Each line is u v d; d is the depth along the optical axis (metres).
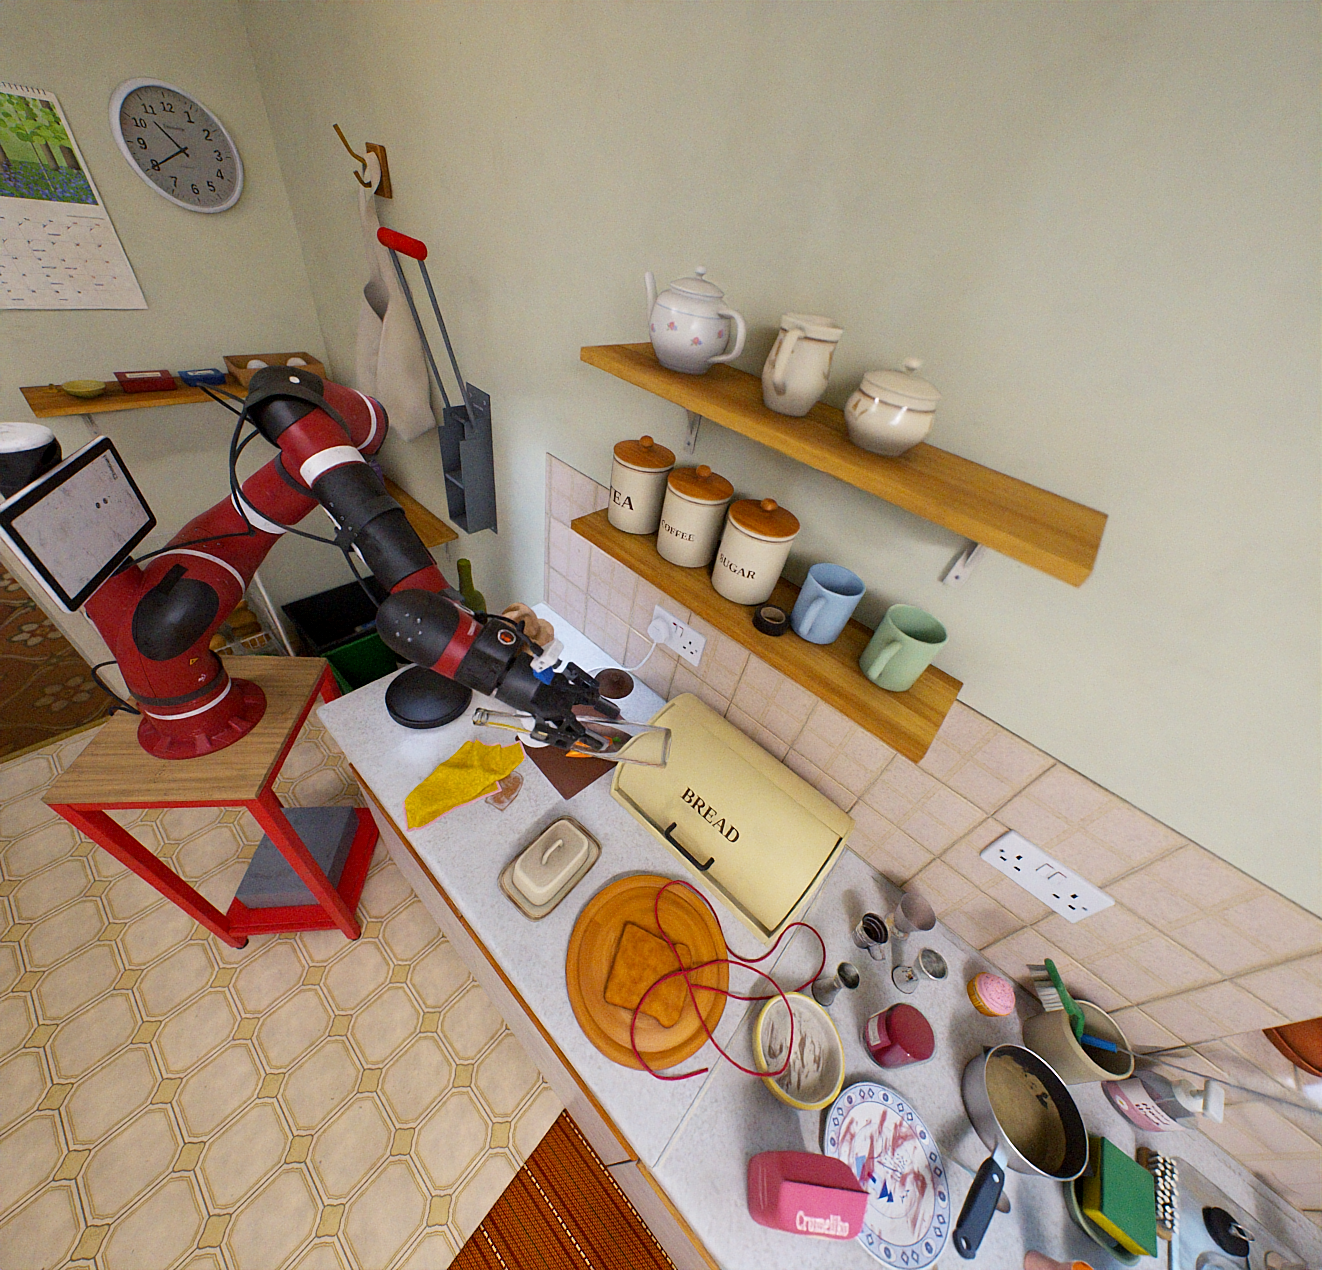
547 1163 1.236
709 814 0.875
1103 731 0.639
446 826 0.924
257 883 1.367
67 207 1.198
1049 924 0.796
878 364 0.635
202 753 0.979
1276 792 0.552
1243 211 0.413
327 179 1.293
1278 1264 0.666
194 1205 1.104
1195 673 0.555
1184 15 0.394
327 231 1.401
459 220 1.032
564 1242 1.149
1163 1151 0.745
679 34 0.630
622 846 0.952
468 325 1.157
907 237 0.564
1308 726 0.514
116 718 1.011
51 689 1.948
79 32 1.096
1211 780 0.586
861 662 0.702
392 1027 1.379
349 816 1.545
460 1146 1.236
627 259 0.811
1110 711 0.625
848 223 0.595
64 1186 1.094
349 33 1.018
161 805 0.933
